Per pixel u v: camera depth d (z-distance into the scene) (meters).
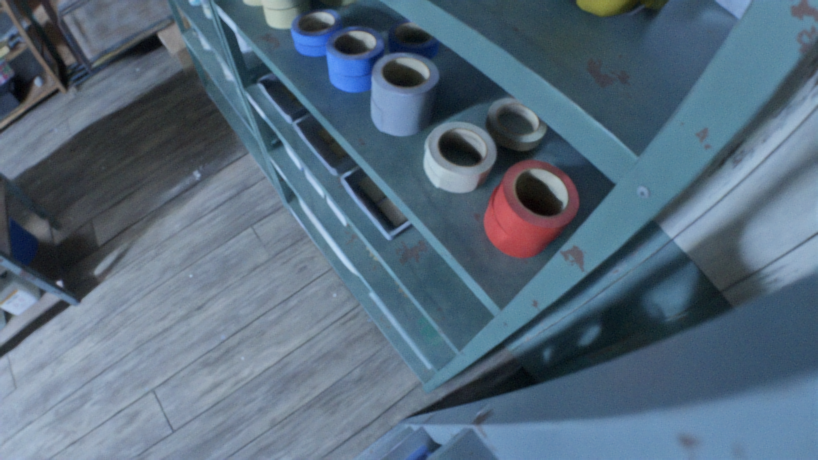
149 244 1.844
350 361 1.598
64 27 2.125
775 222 0.438
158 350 1.591
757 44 0.122
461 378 1.565
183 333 1.634
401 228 0.888
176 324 1.652
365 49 0.729
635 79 0.260
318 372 1.573
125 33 2.646
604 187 0.623
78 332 1.607
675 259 0.658
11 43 1.933
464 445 0.234
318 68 0.755
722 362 0.061
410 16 0.331
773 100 0.364
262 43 0.801
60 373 1.503
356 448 1.431
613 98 0.247
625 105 0.244
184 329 1.643
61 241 1.849
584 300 0.986
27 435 1.336
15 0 1.880
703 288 0.624
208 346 1.611
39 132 2.264
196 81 2.429
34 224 1.736
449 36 0.306
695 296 0.650
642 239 0.711
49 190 2.012
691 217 0.583
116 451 1.362
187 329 1.644
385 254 0.912
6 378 1.456
